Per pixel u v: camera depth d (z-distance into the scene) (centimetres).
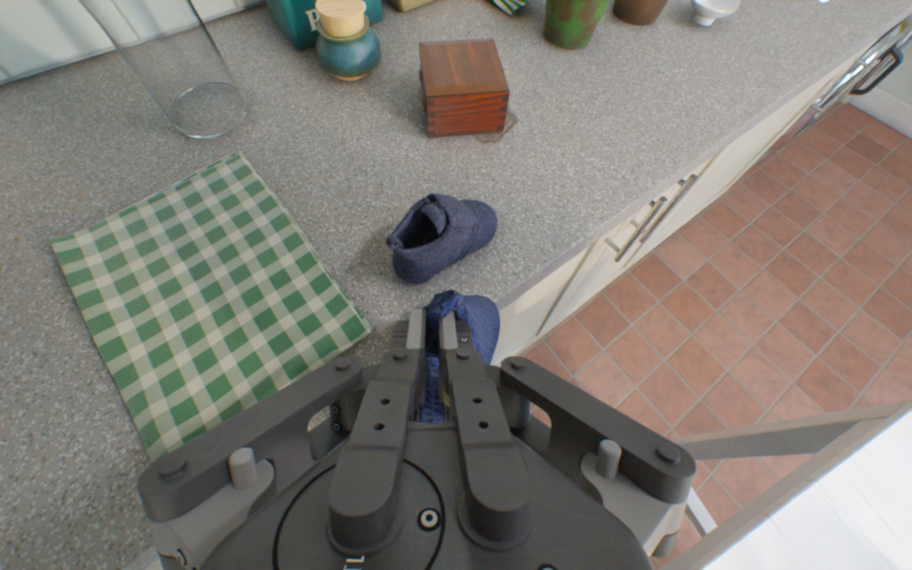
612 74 53.2
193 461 8.0
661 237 124.7
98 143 44.6
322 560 6.3
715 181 109.8
